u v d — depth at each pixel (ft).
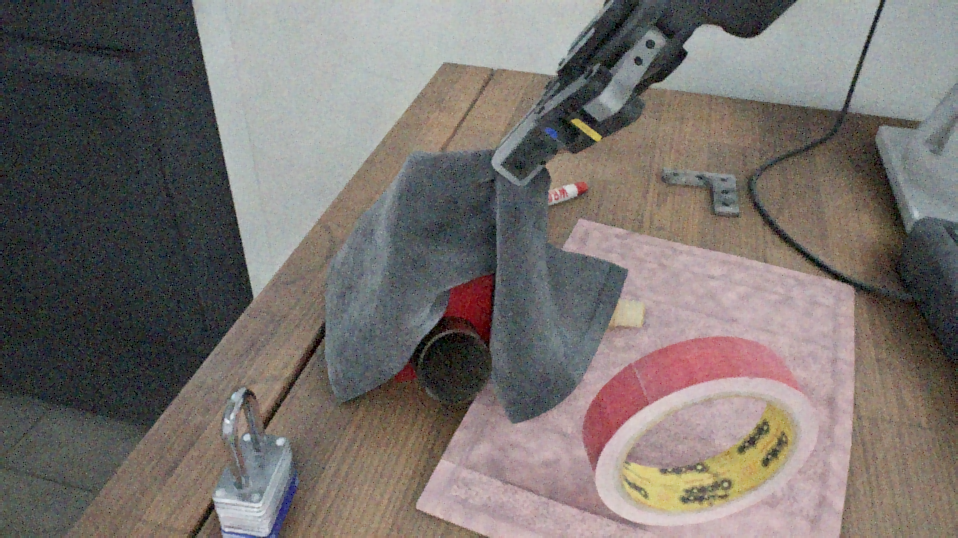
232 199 3.766
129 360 4.816
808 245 1.881
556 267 1.523
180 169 3.740
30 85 3.699
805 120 2.436
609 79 0.952
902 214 1.953
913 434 1.403
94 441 5.145
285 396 1.474
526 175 1.233
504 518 1.232
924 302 1.640
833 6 2.476
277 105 3.297
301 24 3.035
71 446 5.108
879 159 2.238
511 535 1.206
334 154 3.368
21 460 5.009
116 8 3.290
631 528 1.219
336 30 3.009
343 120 3.250
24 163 4.033
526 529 1.215
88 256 4.341
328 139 3.330
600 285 1.492
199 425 1.392
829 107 2.669
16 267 4.584
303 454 1.344
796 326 1.617
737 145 2.293
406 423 1.404
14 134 3.926
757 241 1.891
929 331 1.632
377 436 1.379
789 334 1.598
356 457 1.340
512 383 1.349
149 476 1.301
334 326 1.466
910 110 2.602
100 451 5.078
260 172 3.545
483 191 1.323
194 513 1.244
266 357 1.536
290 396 1.453
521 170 1.230
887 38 2.489
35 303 4.749
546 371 1.352
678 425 1.395
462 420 1.412
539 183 1.299
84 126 3.762
